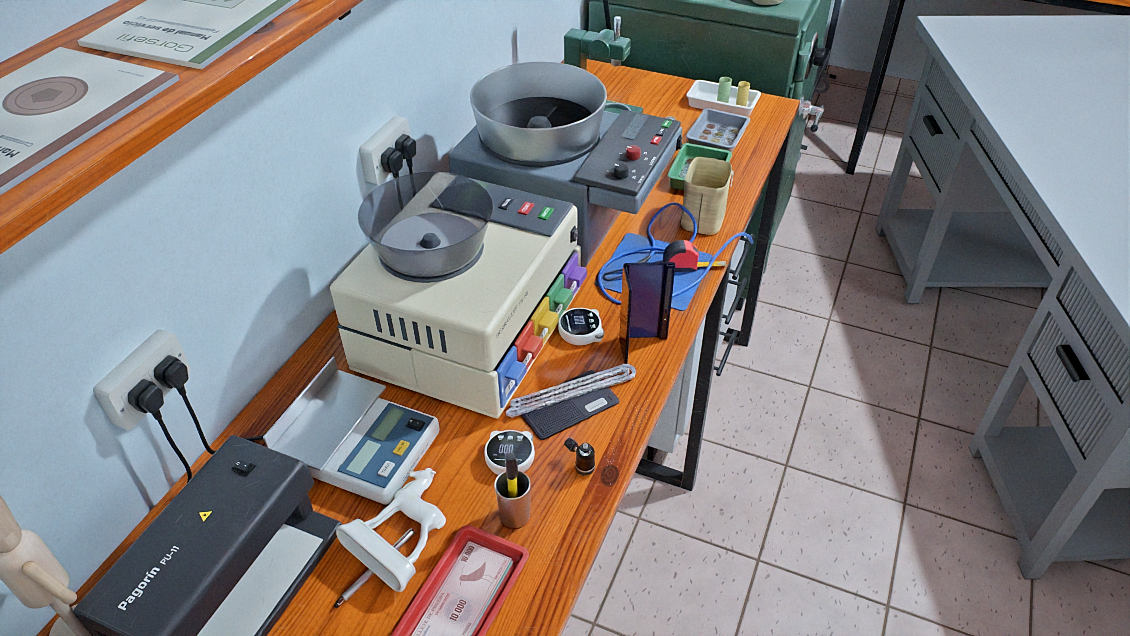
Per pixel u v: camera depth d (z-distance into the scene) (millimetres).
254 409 1339
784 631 1911
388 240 1322
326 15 936
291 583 1097
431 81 1616
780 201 2637
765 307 2685
